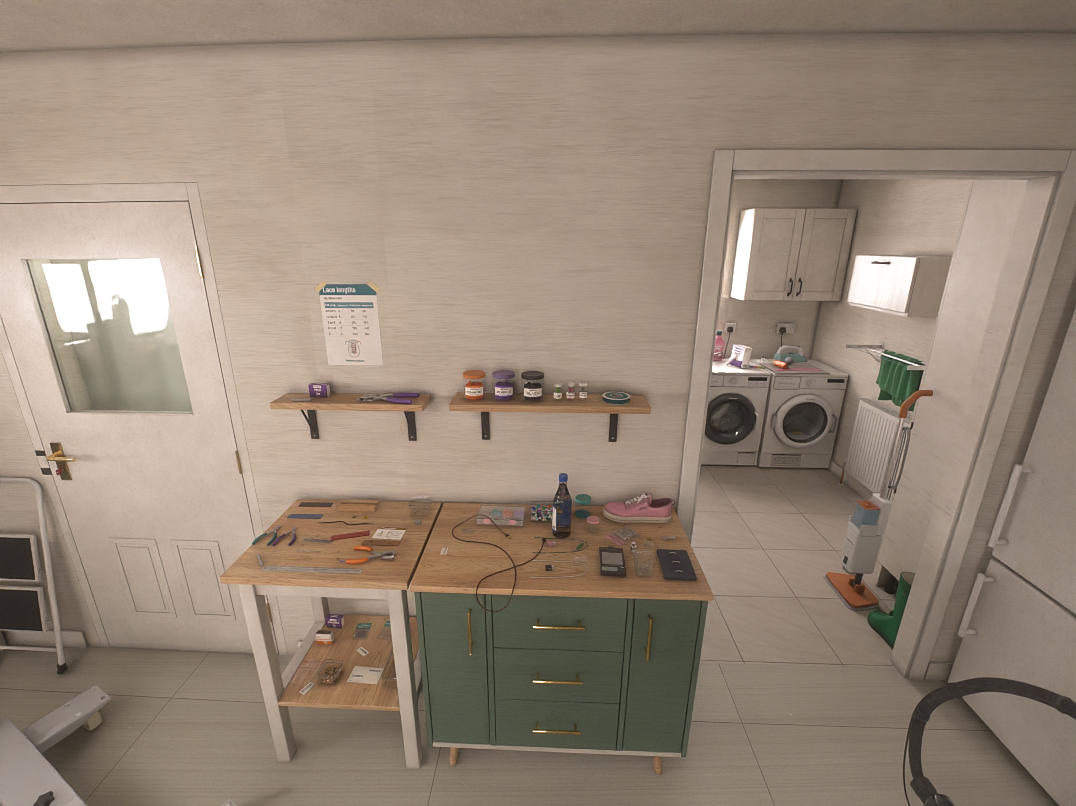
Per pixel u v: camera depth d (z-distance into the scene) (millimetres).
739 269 4183
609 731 1657
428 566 1585
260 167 1641
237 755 1842
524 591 1481
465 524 1824
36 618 2126
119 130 1624
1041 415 1712
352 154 1616
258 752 1854
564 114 1551
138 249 1744
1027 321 1665
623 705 1618
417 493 1996
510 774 1780
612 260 1682
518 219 1655
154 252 1745
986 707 1905
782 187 4108
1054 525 1660
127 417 1952
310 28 1423
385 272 1729
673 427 1858
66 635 2310
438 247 1695
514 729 1674
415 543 1707
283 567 1577
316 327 1802
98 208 1706
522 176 1613
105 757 1828
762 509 3572
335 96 1565
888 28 1413
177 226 1713
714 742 1894
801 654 2303
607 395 1752
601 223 1647
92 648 2329
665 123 1546
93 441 1993
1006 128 1504
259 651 1658
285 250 1722
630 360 1786
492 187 1628
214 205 1685
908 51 1456
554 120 1558
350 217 1678
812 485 3927
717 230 1623
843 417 4011
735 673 2202
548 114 1554
